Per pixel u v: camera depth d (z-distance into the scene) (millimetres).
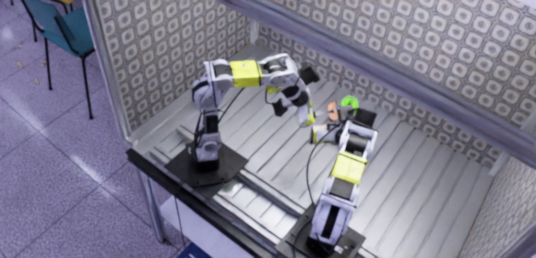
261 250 1318
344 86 1800
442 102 611
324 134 1210
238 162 1469
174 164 1448
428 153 1603
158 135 1584
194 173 1418
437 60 1447
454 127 1566
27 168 2403
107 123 2659
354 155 1037
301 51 1836
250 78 1164
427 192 1487
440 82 1491
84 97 2793
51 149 2502
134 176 2418
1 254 2054
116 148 2538
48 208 2246
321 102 1744
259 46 1941
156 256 2118
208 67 1162
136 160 1509
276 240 1295
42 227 2171
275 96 1767
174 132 1598
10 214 2204
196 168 1414
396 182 1510
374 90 1710
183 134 1550
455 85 1459
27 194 2292
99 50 1240
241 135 1607
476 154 1571
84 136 2581
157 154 1478
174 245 2163
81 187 2347
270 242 1316
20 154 2463
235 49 1898
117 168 2446
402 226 1394
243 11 760
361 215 1414
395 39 1506
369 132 1081
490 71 1342
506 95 1354
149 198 1829
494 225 1087
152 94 1576
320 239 1218
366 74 671
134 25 1321
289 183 1482
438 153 1606
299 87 1245
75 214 2236
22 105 2716
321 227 976
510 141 574
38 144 2520
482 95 1413
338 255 1258
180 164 1449
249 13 754
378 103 1737
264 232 1311
